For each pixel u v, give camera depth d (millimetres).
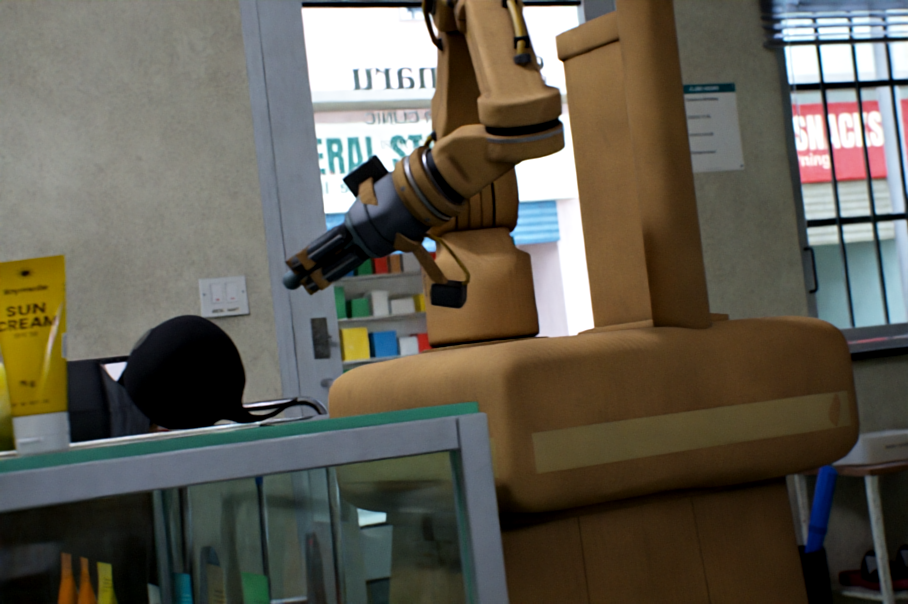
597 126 1588
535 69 1154
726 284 4257
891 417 4428
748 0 4373
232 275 3706
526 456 1258
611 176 1575
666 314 1408
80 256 3570
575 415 1290
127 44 3662
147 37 3682
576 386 1294
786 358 1438
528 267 1454
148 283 3625
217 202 3709
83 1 3631
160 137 3670
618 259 1574
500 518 1347
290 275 1251
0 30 3551
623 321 1573
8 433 1366
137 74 3664
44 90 3575
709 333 1402
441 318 1437
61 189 3568
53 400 962
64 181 3573
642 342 1352
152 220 3643
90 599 1581
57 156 3572
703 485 1411
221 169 3721
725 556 1457
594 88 1588
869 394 4407
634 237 1554
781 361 1433
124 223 3617
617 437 1313
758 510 1496
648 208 1418
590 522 1374
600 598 1368
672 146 1412
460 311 1425
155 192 3653
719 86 4304
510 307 1427
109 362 1852
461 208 1181
